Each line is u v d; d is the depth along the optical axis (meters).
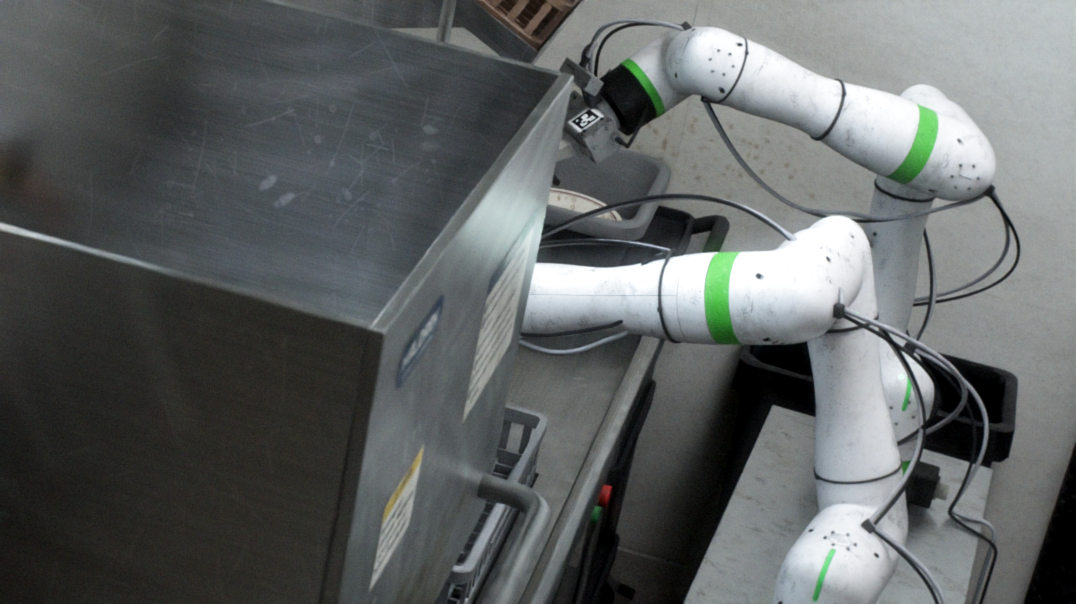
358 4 3.317
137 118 2.324
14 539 1.747
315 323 1.620
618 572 4.767
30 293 1.663
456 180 2.271
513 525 3.325
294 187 2.313
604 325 3.072
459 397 2.032
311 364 1.633
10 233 1.649
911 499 3.732
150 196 2.354
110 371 1.672
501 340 2.198
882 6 4.218
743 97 3.402
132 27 2.288
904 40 4.232
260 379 1.647
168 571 1.726
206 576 1.720
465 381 2.042
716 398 4.584
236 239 2.350
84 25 2.299
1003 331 4.397
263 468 1.674
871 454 3.174
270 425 1.659
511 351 2.294
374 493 1.736
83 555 1.738
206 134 2.314
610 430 3.453
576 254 4.086
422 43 2.225
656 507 4.705
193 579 1.723
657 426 4.637
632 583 4.770
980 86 4.232
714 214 4.441
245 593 1.717
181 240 2.364
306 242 2.333
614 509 4.660
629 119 3.492
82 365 1.676
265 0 2.248
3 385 1.698
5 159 2.376
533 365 3.783
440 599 2.981
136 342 1.658
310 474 1.666
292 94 2.276
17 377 1.692
